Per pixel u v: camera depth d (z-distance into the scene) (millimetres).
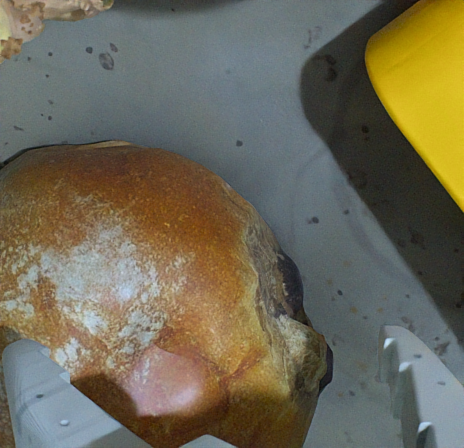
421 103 266
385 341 272
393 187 317
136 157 305
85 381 287
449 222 319
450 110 265
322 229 326
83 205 290
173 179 301
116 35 312
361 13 299
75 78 319
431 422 245
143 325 288
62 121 325
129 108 320
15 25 217
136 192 294
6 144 330
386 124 310
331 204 322
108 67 316
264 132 317
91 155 306
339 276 331
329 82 308
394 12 298
